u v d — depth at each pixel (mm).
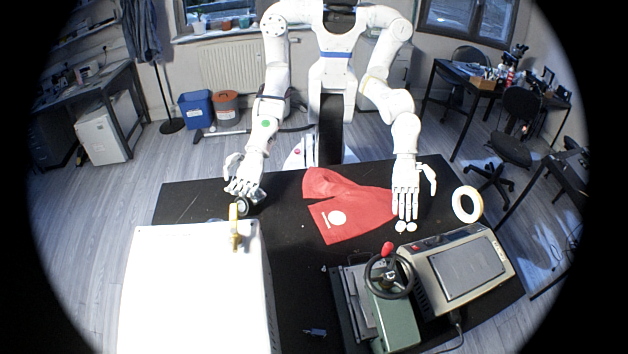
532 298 1021
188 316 299
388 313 389
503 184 1857
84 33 1449
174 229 411
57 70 1691
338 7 760
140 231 400
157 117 2497
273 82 917
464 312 496
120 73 1768
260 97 800
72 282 1066
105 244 1350
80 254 1244
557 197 1580
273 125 741
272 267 618
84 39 1661
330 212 752
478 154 2168
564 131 2126
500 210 1640
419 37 2422
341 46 869
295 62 2457
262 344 280
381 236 690
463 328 463
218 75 2288
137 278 331
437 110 2773
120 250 1338
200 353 259
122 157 1914
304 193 806
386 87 794
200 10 1824
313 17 779
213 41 2138
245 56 2212
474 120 2670
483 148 2247
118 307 1045
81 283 1085
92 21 1574
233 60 2216
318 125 1138
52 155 1710
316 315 525
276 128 743
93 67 1690
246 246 397
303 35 2271
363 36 2182
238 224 428
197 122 2317
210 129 2301
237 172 708
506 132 1683
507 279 499
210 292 332
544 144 2411
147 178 1849
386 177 868
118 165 1957
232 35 2140
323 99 1076
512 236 1446
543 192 1764
